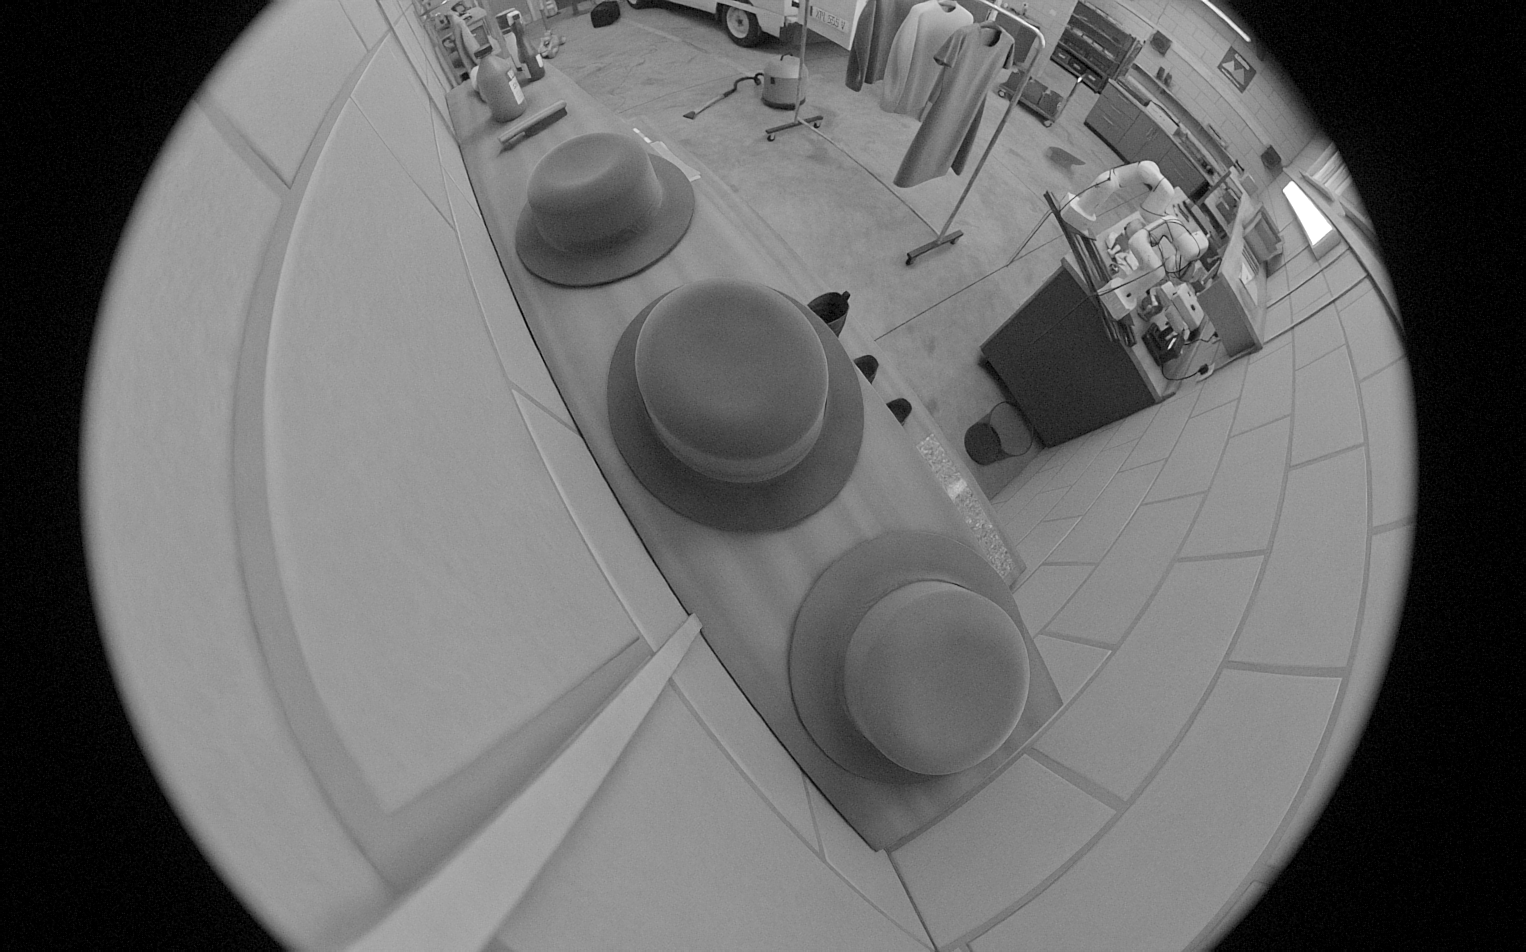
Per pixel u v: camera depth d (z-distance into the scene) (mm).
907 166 1566
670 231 481
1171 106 1548
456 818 53
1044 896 172
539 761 95
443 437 151
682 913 81
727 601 401
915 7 817
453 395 180
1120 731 306
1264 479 329
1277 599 186
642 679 185
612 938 53
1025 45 2608
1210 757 149
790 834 210
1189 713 226
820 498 413
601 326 462
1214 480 490
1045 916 146
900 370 1979
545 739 105
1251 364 544
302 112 57
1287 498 246
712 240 487
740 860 138
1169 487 643
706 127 2388
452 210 345
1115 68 2512
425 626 86
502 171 536
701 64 2652
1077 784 291
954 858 313
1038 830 269
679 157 1182
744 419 332
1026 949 118
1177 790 157
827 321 976
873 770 355
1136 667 374
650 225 478
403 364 140
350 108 113
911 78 1204
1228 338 665
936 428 983
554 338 460
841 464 420
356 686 52
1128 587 537
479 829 52
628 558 335
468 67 964
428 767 56
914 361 1990
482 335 274
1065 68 3342
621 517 402
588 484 355
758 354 351
